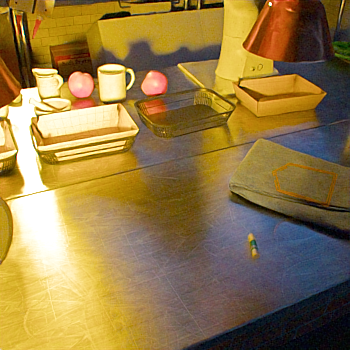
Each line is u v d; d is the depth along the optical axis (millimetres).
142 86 1230
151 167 935
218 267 684
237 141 1040
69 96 1264
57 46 3383
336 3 4057
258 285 652
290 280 661
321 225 763
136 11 2952
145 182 886
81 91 1215
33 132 1001
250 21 1264
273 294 637
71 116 1043
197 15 2806
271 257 704
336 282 658
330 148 1019
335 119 1157
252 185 839
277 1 666
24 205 814
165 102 1232
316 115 1176
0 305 611
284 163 910
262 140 980
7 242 688
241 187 846
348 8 3936
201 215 796
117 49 2598
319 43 665
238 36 1289
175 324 590
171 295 634
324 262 695
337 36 4042
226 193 857
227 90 1287
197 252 713
